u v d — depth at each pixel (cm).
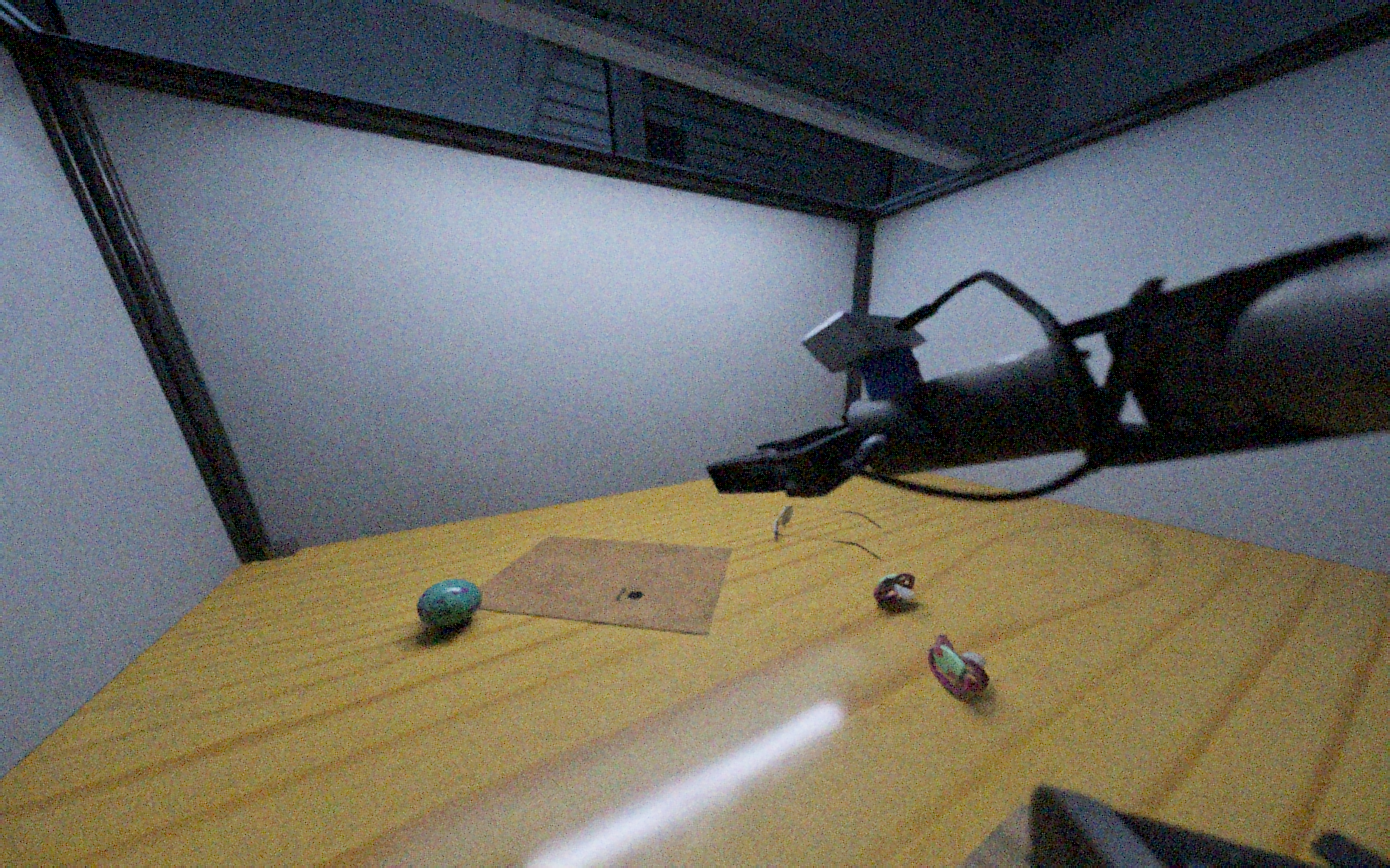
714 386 95.0
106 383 45.0
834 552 60.6
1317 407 9.7
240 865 23.8
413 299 65.0
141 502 46.2
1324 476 53.8
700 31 87.6
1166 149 60.0
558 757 29.9
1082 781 27.3
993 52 122.3
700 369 92.2
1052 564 55.6
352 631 45.0
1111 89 124.9
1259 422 11.7
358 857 24.0
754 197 84.8
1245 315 10.9
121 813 26.8
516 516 78.6
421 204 62.5
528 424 78.0
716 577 54.2
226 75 48.9
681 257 83.5
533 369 75.9
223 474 57.8
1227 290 12.0
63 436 39.1
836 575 54.1
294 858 24.1
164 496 49.6
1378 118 46.5
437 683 37.2
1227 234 56.8
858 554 59.8
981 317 85.0
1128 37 120.1
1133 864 11.4
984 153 131.5
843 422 26.0
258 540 61.4
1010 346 81.6
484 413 74.0
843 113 61.4
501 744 31.0
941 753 29.5
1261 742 29.7
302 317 59.6
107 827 26.0
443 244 65.0
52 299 41.0
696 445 96.9
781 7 90.8
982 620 44.2
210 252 53.9
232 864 23.9
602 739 31.2
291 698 35.9
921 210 91.3
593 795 27.2
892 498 83.3
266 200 55.0
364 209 59.7
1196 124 57.3
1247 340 10.6
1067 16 118.9
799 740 30.7
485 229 67.1
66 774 29.5
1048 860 14.4
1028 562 56.3
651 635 43.1
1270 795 26.1
